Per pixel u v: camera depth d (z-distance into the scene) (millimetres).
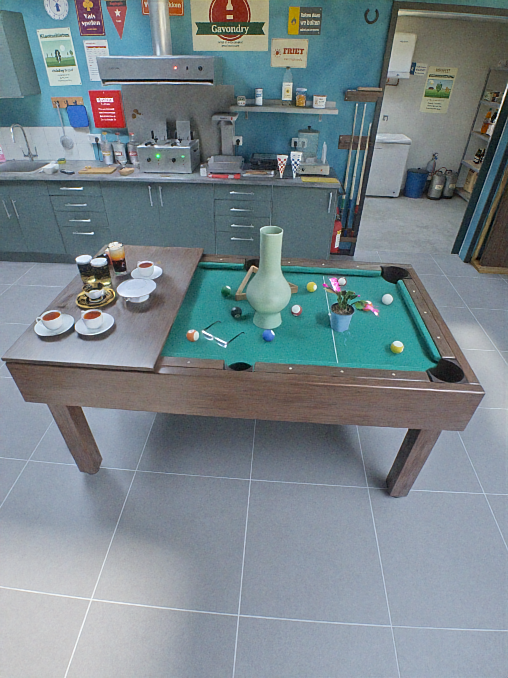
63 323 1480
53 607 1407
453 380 1406
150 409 1436
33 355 1331
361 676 1258
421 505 1777
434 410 1329
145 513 1728
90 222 3372
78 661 1274
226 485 1852
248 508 1759
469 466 1951
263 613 1415
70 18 2880
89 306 1570
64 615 1387
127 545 1609
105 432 2096
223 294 1790
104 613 1399
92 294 1568
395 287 1909
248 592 1474
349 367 1355
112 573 1516
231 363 1422
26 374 1367
